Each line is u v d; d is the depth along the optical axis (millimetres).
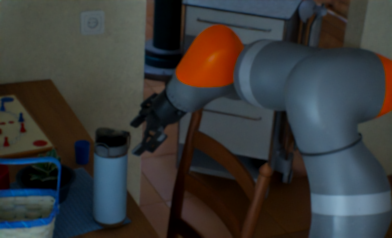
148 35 5415
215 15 3244
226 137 3463
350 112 1308
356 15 3274
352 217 1321
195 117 2143
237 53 1640
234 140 3458
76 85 2812
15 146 2266
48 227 1759
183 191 2226
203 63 1641
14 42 2649
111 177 1869
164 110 1749
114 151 1841
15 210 1873
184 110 1737
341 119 1301
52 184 2005
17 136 2321
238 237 1968
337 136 1303
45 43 2696
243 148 3461
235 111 3398
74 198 2058
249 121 3398
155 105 1762
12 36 2638
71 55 2754
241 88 1527
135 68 2881
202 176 3726
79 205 2029
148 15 5797
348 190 1320
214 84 1662
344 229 1324
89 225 1950
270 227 3373
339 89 1296
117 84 2878
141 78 2909
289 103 1333
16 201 1870
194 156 3657
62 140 2343
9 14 2602
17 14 2613
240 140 3449
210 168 3565
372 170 1331
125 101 2923
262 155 3448
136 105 2950
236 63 1535
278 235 3327
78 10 2694
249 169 3580
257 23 3205
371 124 3494
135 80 2902
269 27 3198
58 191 1800
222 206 2057
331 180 1328
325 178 1333
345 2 3578
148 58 4787
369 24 3245
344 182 1320
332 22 3691
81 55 2770
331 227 1335
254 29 3192
